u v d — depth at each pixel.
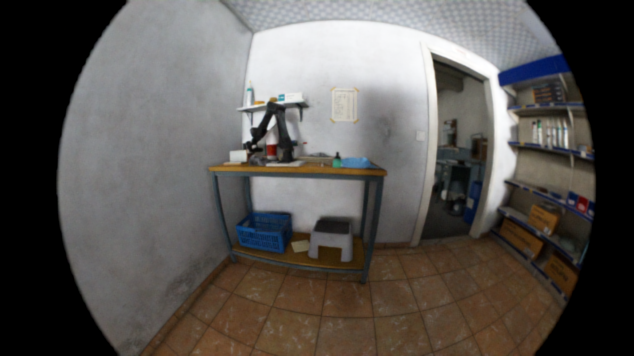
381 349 0.466
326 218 1.431
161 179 0.527
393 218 1.360
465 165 2.174
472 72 0.912
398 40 0.937
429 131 1.122
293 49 1.074
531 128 0.601
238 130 1.255
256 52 1.099
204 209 0.894
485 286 0.619
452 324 0.468
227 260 1.088
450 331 0.426
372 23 0.913
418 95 1.066
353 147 1.251
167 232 0.547
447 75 1.933
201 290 0.704
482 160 1.754
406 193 1.291
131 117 0.264
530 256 0.445
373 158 1.254
